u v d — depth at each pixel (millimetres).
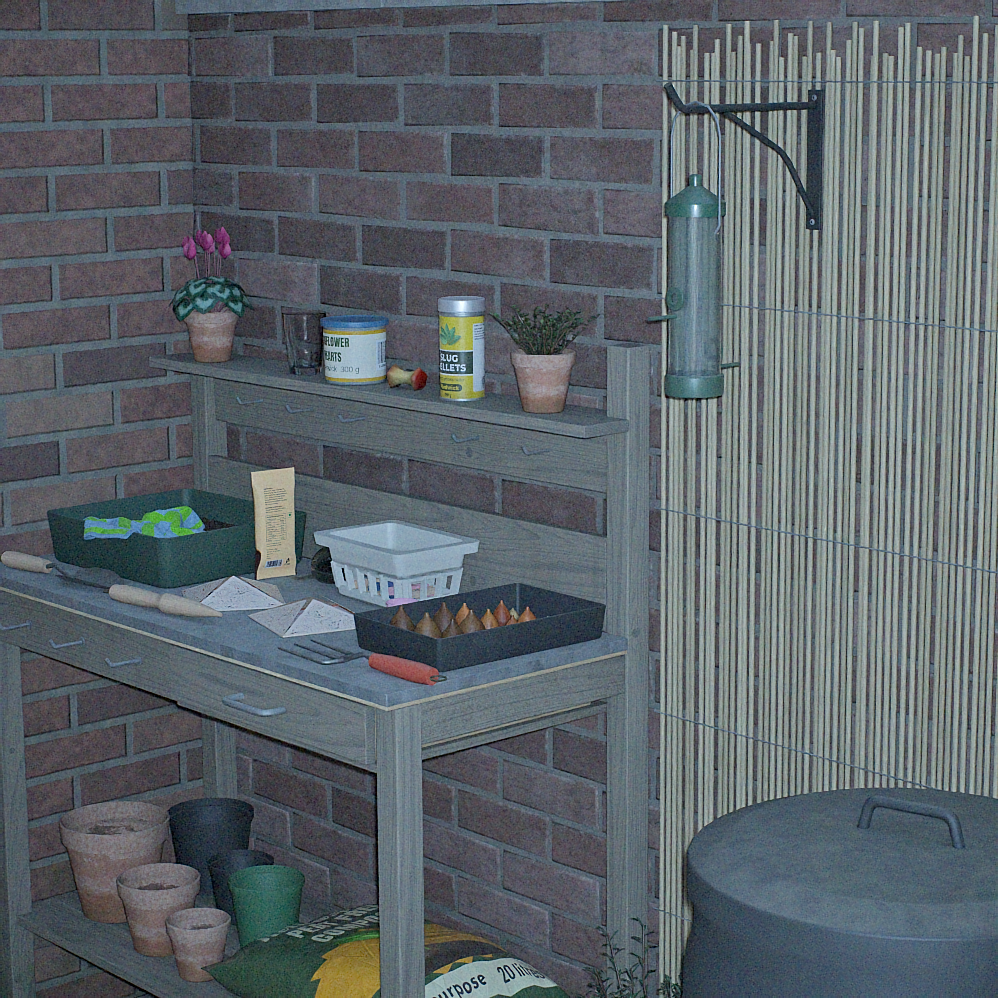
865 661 3148
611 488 3416
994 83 2872
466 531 3671
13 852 4018
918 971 2428
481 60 3584
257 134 4033
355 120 3831
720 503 3332
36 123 3974
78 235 4056
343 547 3632
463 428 3676
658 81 3285
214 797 4297
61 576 3784
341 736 3234
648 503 3423
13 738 3988
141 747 4284
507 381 3639
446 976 3464
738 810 2815
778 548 3261
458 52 3621
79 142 4033
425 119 3699
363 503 3856
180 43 4141
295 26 3916
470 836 3850
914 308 3012
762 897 2521
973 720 3021
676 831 3464
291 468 3823
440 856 3910
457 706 3234
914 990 2442
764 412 3223
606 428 3346
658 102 3323
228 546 3825
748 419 3254
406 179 3757
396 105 3750
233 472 4120
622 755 3472
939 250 2971
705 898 2589
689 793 3425
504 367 3636
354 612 3583
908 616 3104
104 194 4080
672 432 3361
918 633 3095
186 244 3985
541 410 3430
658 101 3323
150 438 4209
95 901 3987
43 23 3957
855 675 3186
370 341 3731
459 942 3561
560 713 3452
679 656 3405
